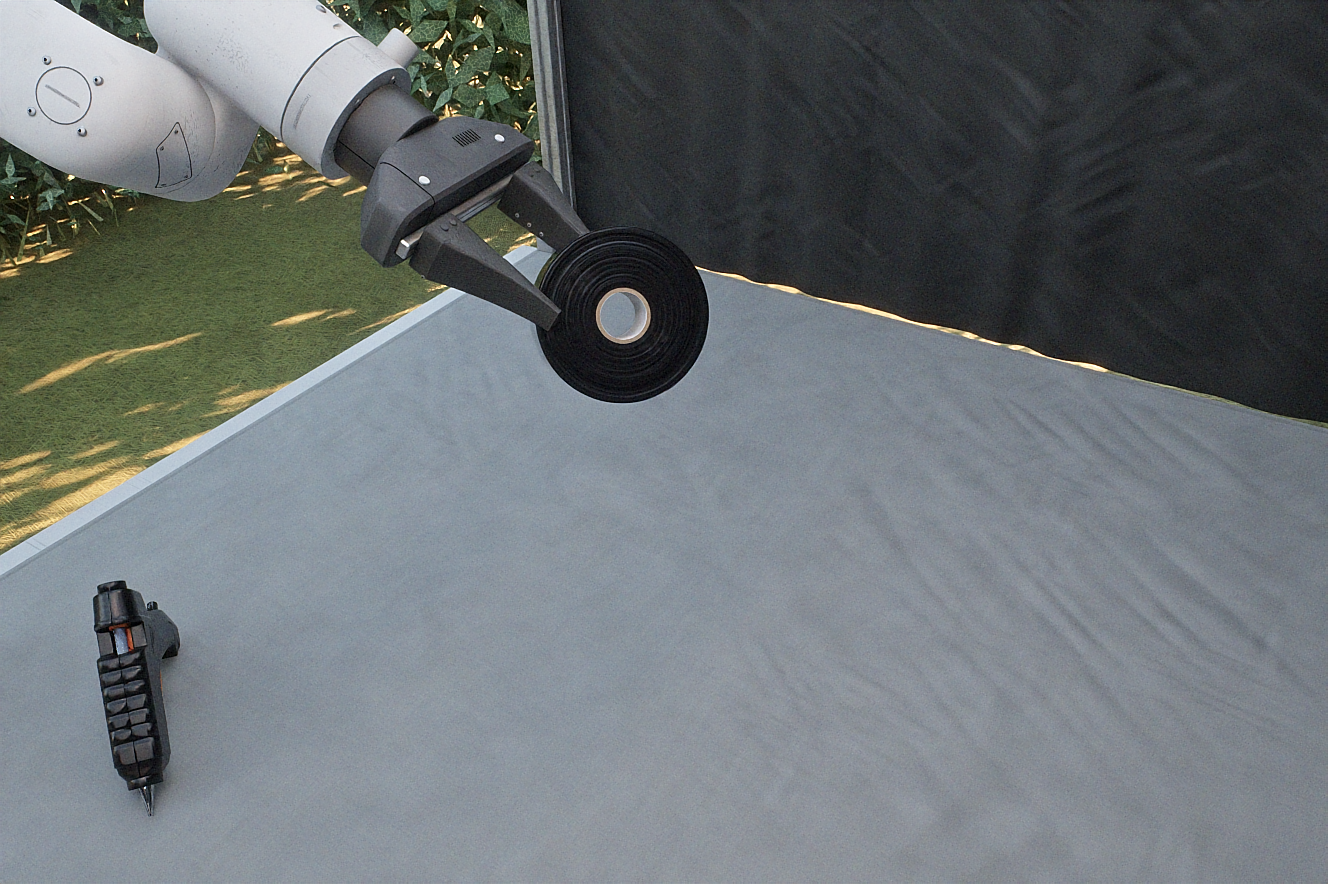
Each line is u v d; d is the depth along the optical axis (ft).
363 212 1.951
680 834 2.483
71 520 3.501
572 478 3.578
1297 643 2.895
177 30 1.981
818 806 2.531
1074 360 4.054
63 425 9.459
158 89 1.891
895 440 3.692
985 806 2.518
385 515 3.453
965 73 3.755
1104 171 3.654
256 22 1.949
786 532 3.323
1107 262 3.817
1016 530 3.297
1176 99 3.447
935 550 3.235
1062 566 3.162
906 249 4.213
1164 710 2.727
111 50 1.843
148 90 1.869
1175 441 3.637
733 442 3.713
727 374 4.067
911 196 4.095
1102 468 3.531
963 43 3.706
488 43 12.485
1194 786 2.546
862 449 3.657
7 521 8.403
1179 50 3.379
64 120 1.831
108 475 8.844
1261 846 2.416
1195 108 3.426
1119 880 2.359
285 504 3.515
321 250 12.156
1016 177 3.834
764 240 4.532
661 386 2.062
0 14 1.826
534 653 2.950
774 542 3.287
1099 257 3.815
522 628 3.028
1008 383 3.955
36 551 3.382
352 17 14.224
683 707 2.782
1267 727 2.677
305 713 2.807
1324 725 2.677
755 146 4.333
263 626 3.068
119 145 1.858
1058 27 3.519
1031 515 3.352
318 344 10.459
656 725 2.738
